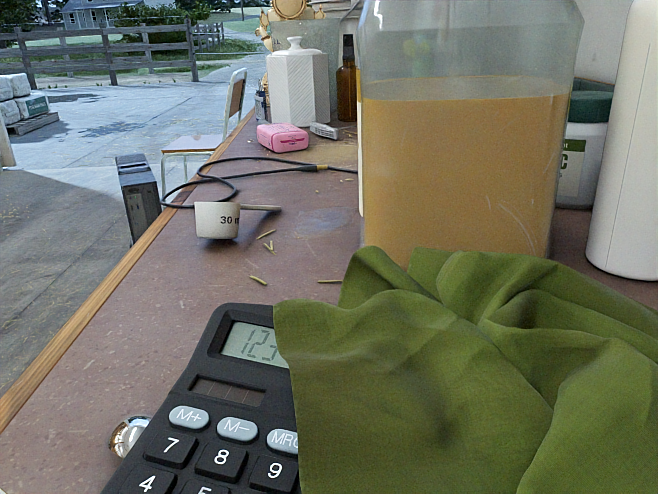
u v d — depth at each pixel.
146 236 0.481
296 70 0.920
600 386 0.211
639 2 0.309
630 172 0.334
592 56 0.812
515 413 0.215
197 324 0.332
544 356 0.240
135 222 2.294
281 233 0.473
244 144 0.846
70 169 4.529
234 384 0.230
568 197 0.489
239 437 0.202
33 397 0.272
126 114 7.520
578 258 0.396
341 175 0.645
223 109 7.539
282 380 0.229
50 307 2.216
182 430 0.206
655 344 0.263
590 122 0.460
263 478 0.187
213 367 0.235
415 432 0.199
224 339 0.249
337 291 0.365
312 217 0.508
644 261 0.347
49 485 0.218
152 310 0.352
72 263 2.639
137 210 2.278
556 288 0.291
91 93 10.555
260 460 0.193
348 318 0.244
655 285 0.352
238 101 3.192
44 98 7.006
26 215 3.395
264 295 0.364
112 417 0.255
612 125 0.342
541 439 0.213
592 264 0.386
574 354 0.241
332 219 0.500
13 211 3.488
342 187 0.597
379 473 0.189
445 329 0.239
